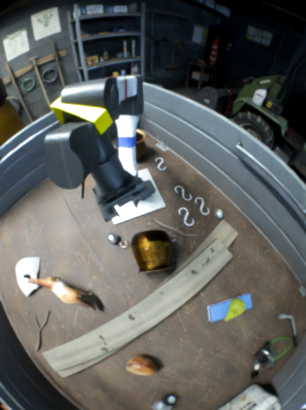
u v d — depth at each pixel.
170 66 2.001
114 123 0.745
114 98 0.164
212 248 0.503
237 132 0.421
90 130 0.154
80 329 0.387
